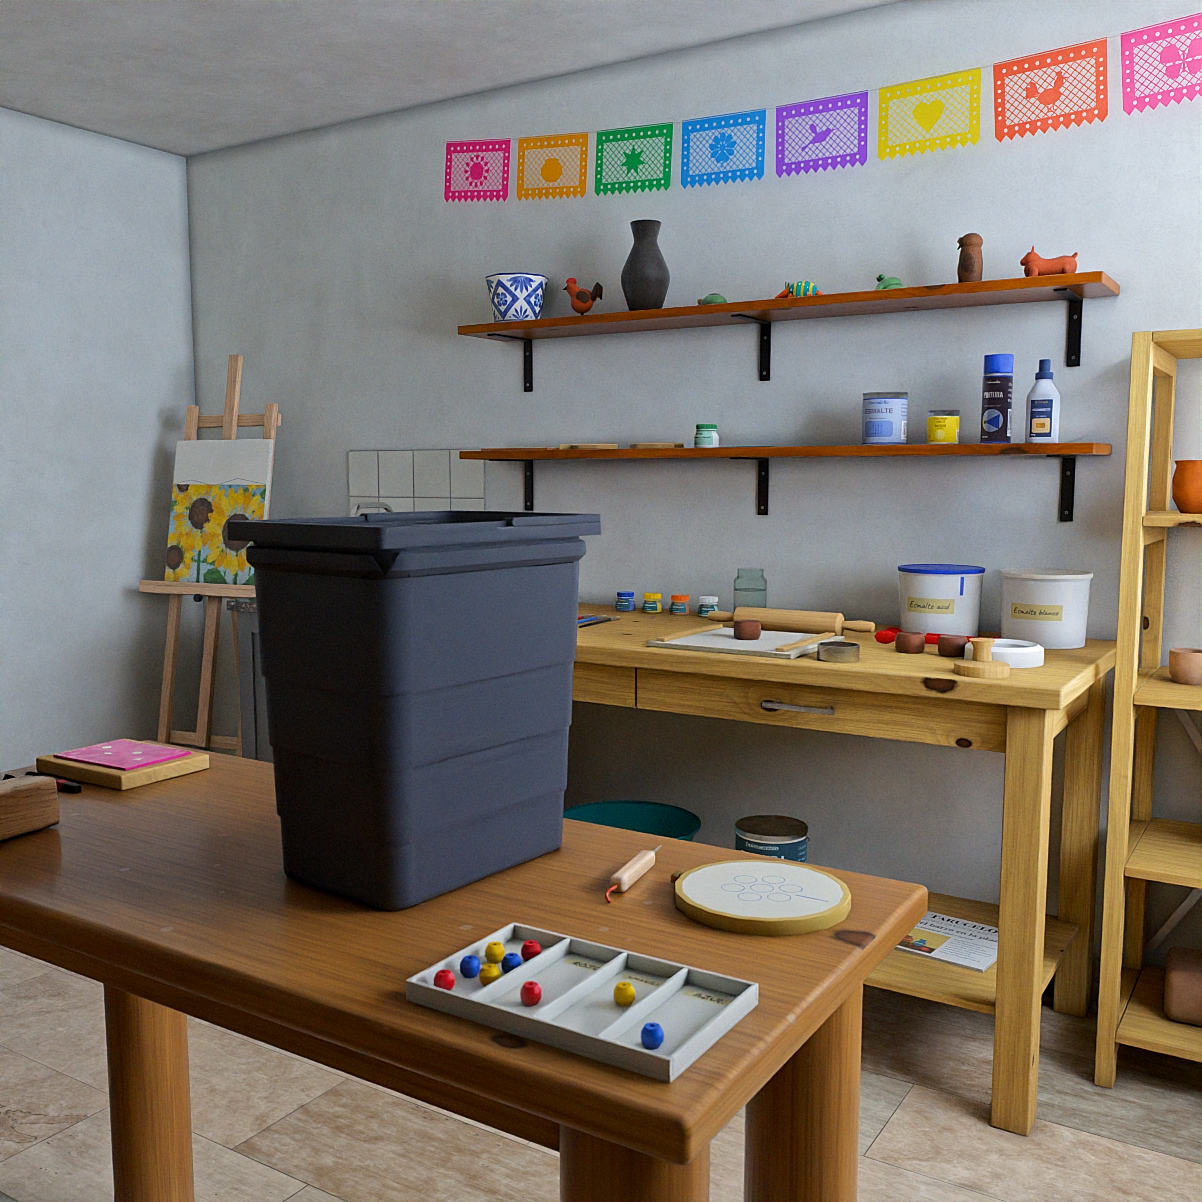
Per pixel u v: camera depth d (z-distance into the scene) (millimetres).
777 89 2973
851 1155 1211
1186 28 2455
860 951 1079
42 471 3777
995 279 2736
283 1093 2353
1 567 3681
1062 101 2600
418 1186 2046
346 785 1173
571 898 1208
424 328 3659
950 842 2922
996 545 2793
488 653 1217
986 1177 2072
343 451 3892
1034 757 2122
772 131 2991
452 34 2998
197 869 1296
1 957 3015
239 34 2998
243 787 1636
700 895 1175
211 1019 1189
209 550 3913
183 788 1630
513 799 1279
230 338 4129
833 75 2893
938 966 2432
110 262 3937
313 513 3994
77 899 1205
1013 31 2663
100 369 3930
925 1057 2498
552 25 2938
